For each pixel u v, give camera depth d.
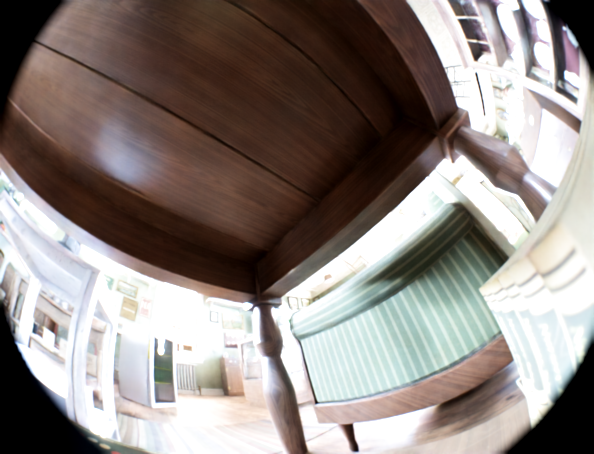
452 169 4.006
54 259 0.119
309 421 0.637
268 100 0.254
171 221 0.347
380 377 0.331
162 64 0.165
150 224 0.332
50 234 1.108
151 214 0.320
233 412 0.934
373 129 0.326
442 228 0.392
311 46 0.210
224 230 0.401
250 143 0.293
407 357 0.318
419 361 0.290
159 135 0.234
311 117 0.288
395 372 0.314
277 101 0.259
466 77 2.297
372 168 0.332
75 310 0.118
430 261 0.395
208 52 0.180
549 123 0.382
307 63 0.228
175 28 0.135
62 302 0.363
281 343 0.362
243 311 4.092
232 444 0.300
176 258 0.336
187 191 0.315
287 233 0.455
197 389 1.809
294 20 0.177
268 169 0.338
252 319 4.033
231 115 0.254
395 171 0.289
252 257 0.486
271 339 0.353
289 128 0.293
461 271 0.326
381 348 0.382
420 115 0.254
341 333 0.495
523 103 0.658
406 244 0.463
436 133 0.243
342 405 0.335
